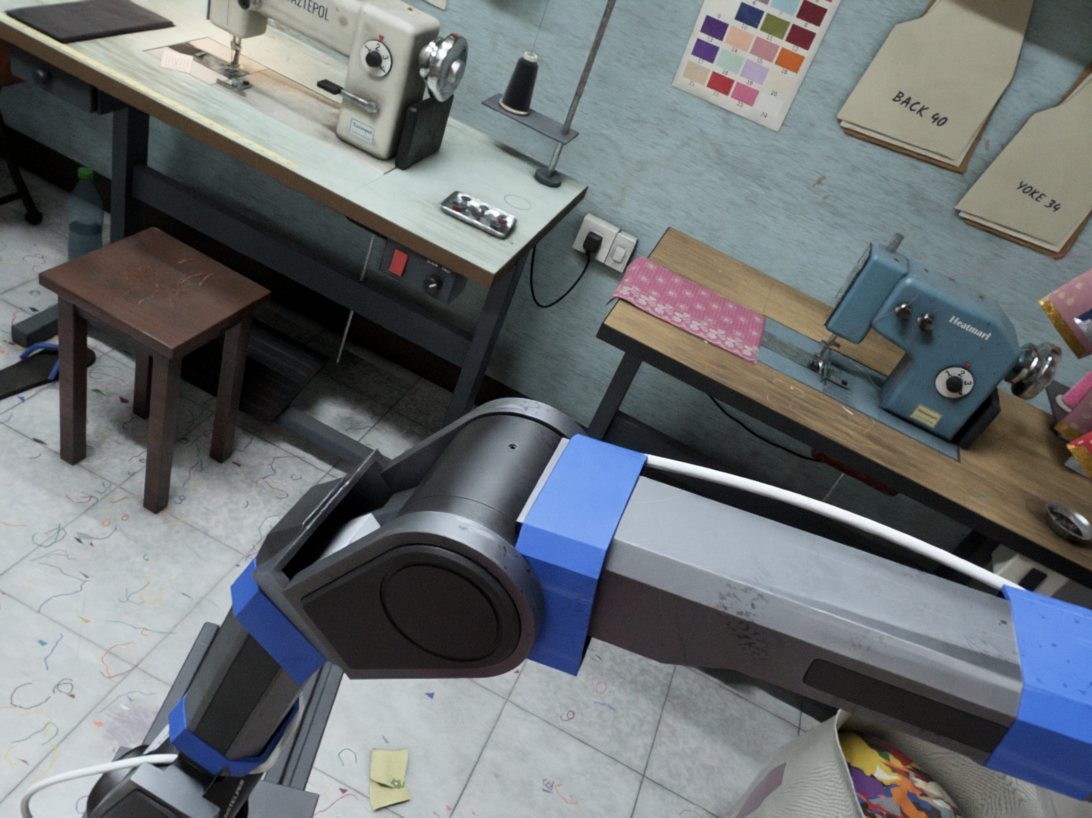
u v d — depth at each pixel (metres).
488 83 1.899
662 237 1.766
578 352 2.173
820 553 0.274
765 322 1.624
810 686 0.260
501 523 0.264
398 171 1.577
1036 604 0.272
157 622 1.573
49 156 2.423
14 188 2.393
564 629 0.271
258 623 0.328
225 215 1.969
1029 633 0.260
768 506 1.880
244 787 0.458
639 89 1.798
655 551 0.261
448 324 1.939
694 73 1.744
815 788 1.323
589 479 0.283
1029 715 0.242
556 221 1.689
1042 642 0.258
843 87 1.670
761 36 1.671
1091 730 0.239
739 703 1.896
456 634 0.270
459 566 0.253
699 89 1.757
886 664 0.248
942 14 1.548
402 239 1.439
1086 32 1.504
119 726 1.415
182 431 1.936
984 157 1.652
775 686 1.969
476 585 0.256
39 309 2.073
